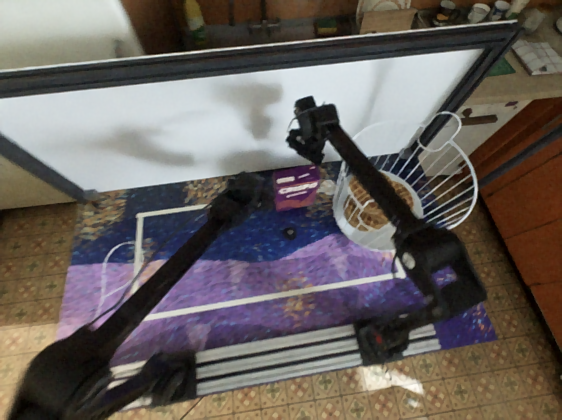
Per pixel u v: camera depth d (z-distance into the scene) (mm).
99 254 990
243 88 735
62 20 683
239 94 752
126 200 1083
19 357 1488
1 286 1644
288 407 1404
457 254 413
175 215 1057
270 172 1143
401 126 1014
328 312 914
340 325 898
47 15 668
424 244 413
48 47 739
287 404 1409
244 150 995
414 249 413
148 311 432
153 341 873
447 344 877
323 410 1399
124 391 502
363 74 757
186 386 792
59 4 651
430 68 777
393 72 768
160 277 455
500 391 1441
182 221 1047
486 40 683
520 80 1177
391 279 962
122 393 493
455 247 411
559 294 1392
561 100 1294
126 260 982
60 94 663
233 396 1421
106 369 343
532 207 1478
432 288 400
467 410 1405
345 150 557
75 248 999
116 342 382
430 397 1427
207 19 1249
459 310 395
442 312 398
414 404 1414
